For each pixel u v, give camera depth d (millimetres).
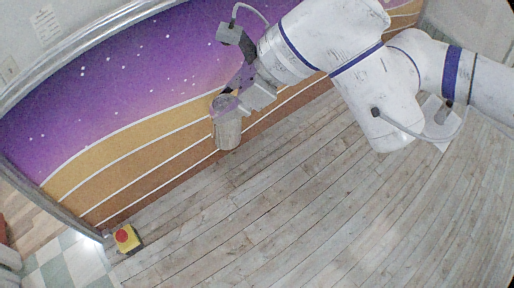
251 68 424
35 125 363
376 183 809
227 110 453
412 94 320
